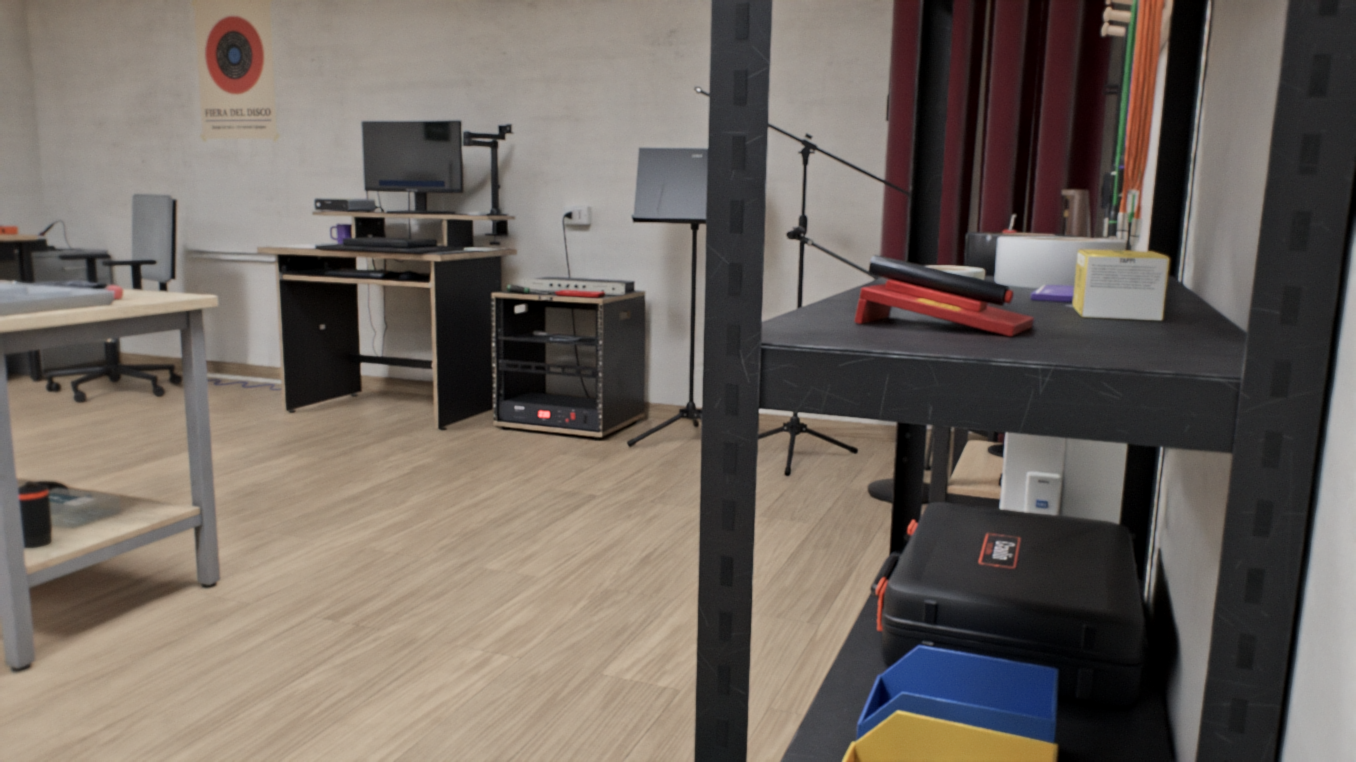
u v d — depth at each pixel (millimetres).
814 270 4356
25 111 5779
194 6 5310
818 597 2631
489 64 4751
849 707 1020
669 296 4616
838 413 621
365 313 5238
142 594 2569
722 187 622
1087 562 1177
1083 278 806
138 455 3899
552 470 3795
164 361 5780
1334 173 507
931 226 1411
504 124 4774
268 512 3240
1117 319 799
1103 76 3807
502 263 4900
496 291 4715
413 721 1977
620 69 4523
